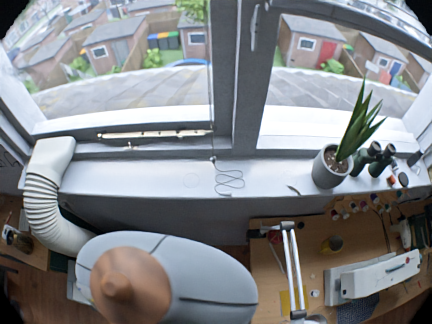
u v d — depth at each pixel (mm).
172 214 977
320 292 794
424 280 707
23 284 1321
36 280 1375
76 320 1249
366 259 843
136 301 205
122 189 606
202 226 1152
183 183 613
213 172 628
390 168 621
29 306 1204
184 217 1013
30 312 1149
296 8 247
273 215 995
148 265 234
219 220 1050
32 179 482
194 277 296
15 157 596
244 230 1237
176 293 256
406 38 234
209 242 1561
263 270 864
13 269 1315
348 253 870
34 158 533
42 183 499
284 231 546
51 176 526
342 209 874
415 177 599
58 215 553
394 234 885
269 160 644
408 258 556
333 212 861
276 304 786
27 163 657
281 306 775
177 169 634
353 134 409
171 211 940
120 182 617
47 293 1331
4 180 736
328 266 851
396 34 236
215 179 615
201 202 838
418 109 641
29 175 489
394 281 525
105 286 183
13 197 890
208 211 931
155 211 948
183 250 340
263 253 901
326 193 590
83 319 1266
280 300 791
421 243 786
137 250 245
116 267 225
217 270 320
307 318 726
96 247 333
